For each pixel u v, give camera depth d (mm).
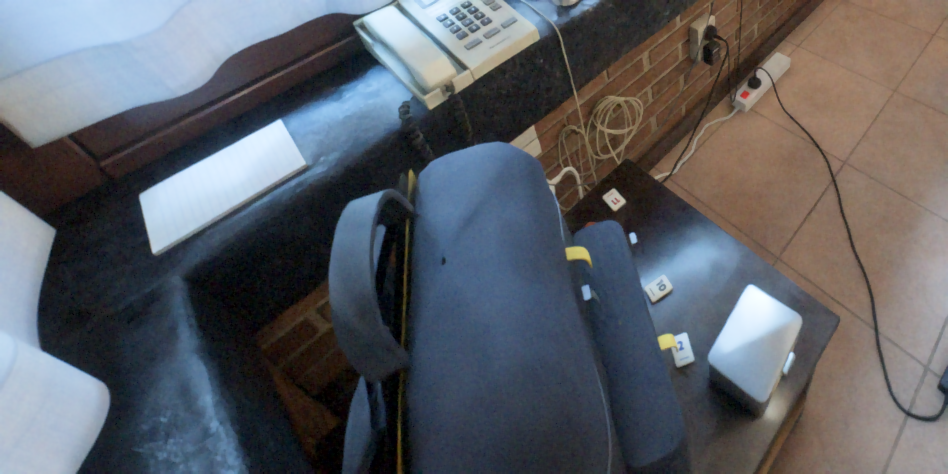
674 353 711
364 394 344
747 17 1633
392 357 313
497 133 805
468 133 760
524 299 362
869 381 1053
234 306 590
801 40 1901
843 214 1340
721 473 613
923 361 1076
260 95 716
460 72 738
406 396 310
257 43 700
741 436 640
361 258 320
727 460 622
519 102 817
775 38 1838
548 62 834
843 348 1102
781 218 1346
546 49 820
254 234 578
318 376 872
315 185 614
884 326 1132
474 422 304
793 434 991
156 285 526
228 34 644
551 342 350
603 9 888
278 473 445
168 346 478
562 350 354
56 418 338
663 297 776
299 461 497
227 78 688
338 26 772
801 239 1298
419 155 708
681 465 465
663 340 508
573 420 330
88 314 505
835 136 1547
